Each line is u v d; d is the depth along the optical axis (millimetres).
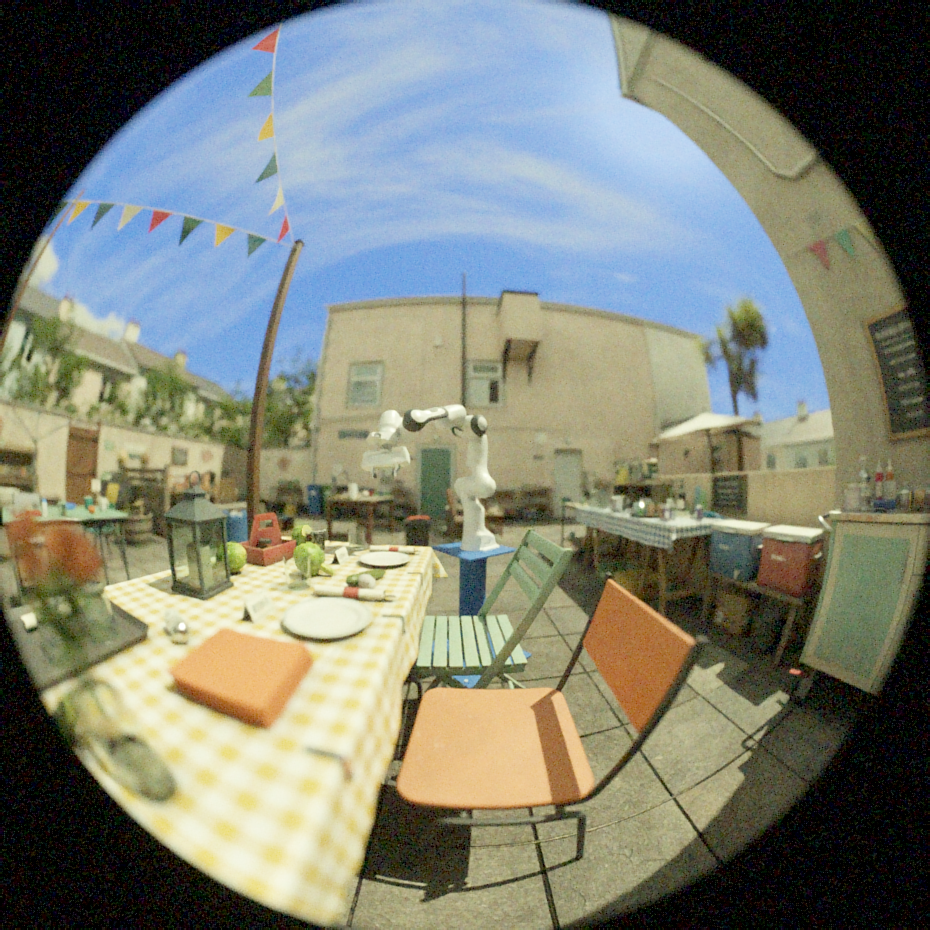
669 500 2309
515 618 2040
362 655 412
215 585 524
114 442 3189
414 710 1018
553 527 6611
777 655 675
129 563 1710
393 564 936
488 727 510
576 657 642
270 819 74
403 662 540
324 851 69
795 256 587
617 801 397
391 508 5603
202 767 93
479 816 445
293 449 8505
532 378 8611
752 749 293
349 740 220
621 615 522
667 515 1764
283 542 998
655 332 8729
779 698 436
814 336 690
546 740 446
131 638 202
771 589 891
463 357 8507
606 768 571
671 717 723
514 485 8443
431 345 8668
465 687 820
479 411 8556
